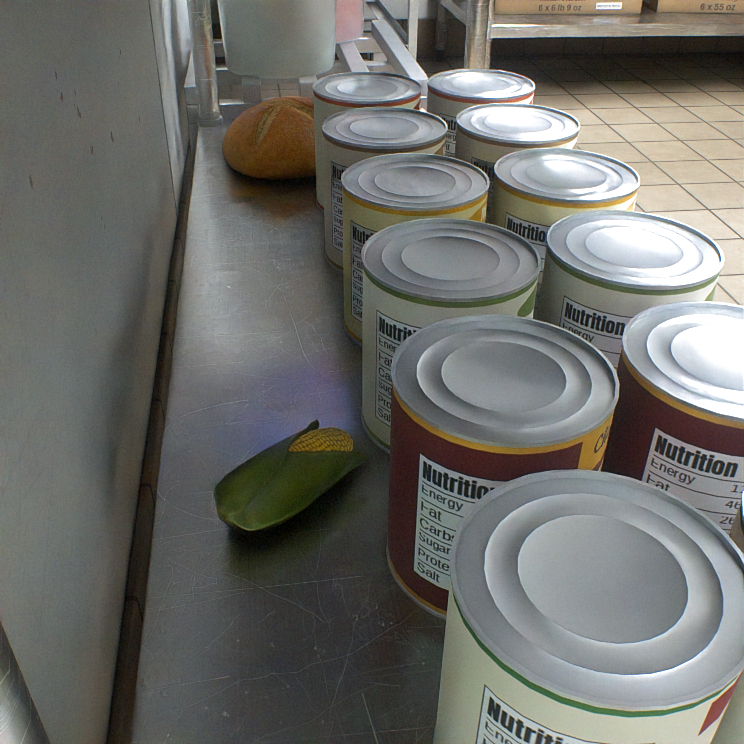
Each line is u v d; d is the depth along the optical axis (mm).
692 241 748
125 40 1004
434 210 799
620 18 2470
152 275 1107
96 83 801
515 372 569
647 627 390
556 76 2839
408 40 2275
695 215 1850
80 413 644
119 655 705
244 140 1304
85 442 654
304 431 703
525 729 385
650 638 383
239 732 529
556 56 3083
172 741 523
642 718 357
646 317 633
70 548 583
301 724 534
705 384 558
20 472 484
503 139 968
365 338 734
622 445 603
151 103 1218
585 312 705
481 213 844
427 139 976
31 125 559
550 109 1074
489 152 986
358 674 566
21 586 468
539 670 370
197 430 789
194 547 663
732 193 1963
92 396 691
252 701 548
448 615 432
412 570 605
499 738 403
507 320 626
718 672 369
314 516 694
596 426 515
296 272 1062
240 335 933
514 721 388
